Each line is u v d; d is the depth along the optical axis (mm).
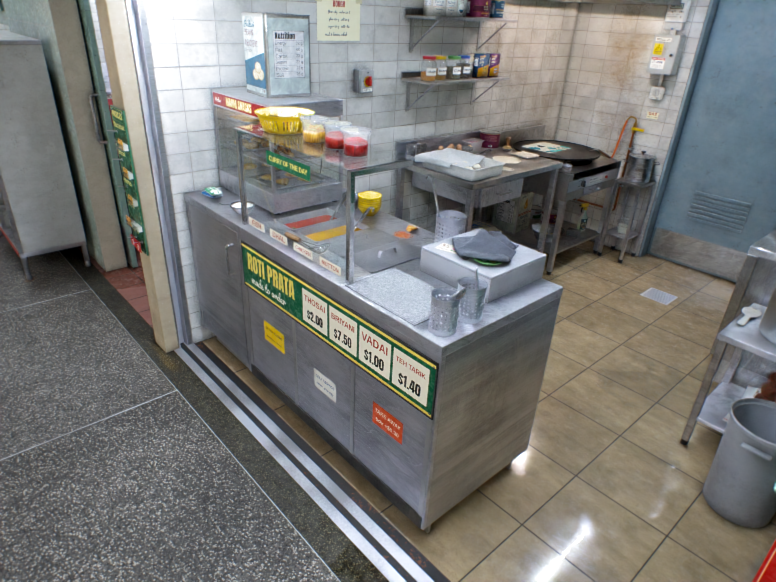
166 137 2632
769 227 3963
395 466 2000
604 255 4639
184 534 2038
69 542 1987
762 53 3710
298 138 3129
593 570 1979
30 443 2414
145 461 2350
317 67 3040
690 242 4401
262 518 2116
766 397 2398
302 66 2510
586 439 2595
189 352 3090
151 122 2596
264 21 2331
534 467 2418
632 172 4264
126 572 1893
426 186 3649
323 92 3126
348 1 3015
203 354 3073
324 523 2108
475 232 2190
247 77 2579
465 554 2014
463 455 1974
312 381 2307
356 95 3289
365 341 1906
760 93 3780
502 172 3514
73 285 3743
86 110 3486
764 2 3626
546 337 2074
